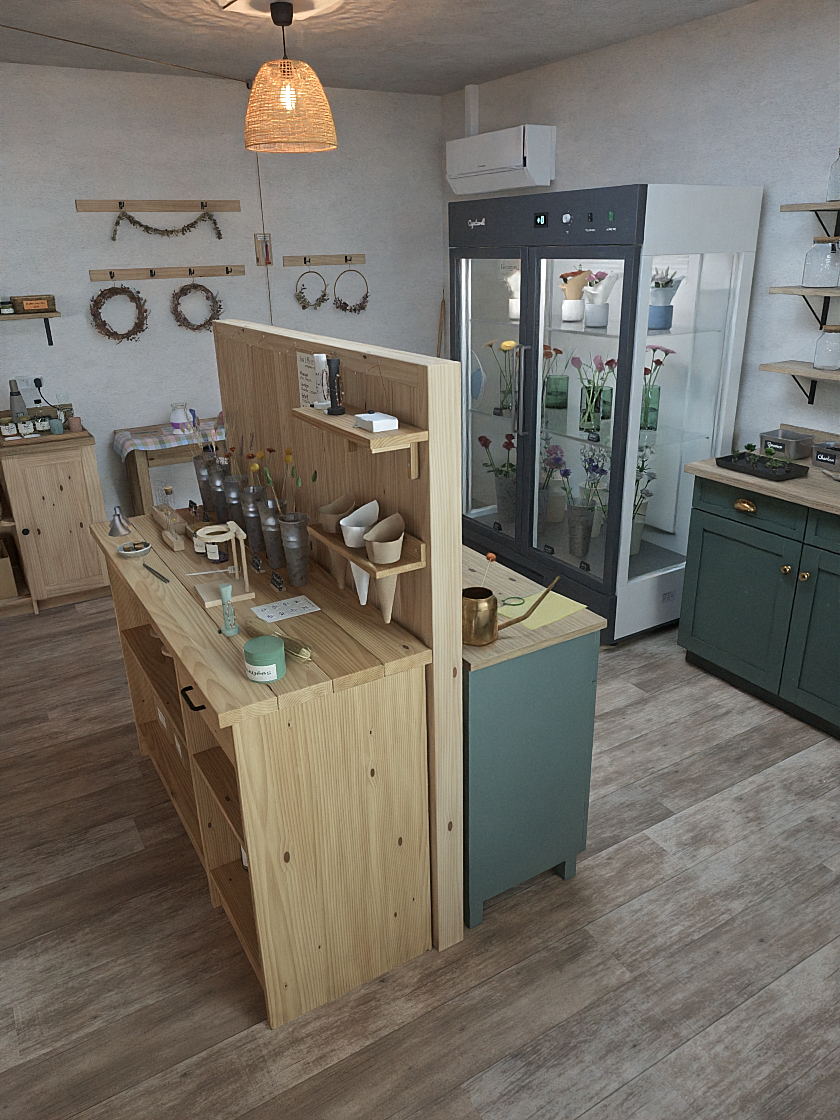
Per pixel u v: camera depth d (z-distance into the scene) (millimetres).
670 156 3714
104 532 2628
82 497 4167
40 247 4233
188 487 5041
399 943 2100
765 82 3248
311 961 1955
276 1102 1794
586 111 4093
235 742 1651
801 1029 1930
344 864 1913
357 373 1884
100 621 4144
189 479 5028
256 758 1690
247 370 2540
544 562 3937
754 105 3309
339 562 1982
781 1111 1750
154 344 4675
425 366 1595
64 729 3215
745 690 3361
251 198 4702
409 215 5239
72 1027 1979
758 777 2830
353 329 5283
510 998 2027
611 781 2828
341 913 1957
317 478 2230
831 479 3001
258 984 2082
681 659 3632
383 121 4962
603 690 3398
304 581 2170
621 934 2205
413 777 1941
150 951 2188
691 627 3468
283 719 1694
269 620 1976
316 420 1779
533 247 3526
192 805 2540
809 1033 1920
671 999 2014
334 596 2106
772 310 3433
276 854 1797
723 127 3451
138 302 4561
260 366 2432
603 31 3612
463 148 4686
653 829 2593
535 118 4418
